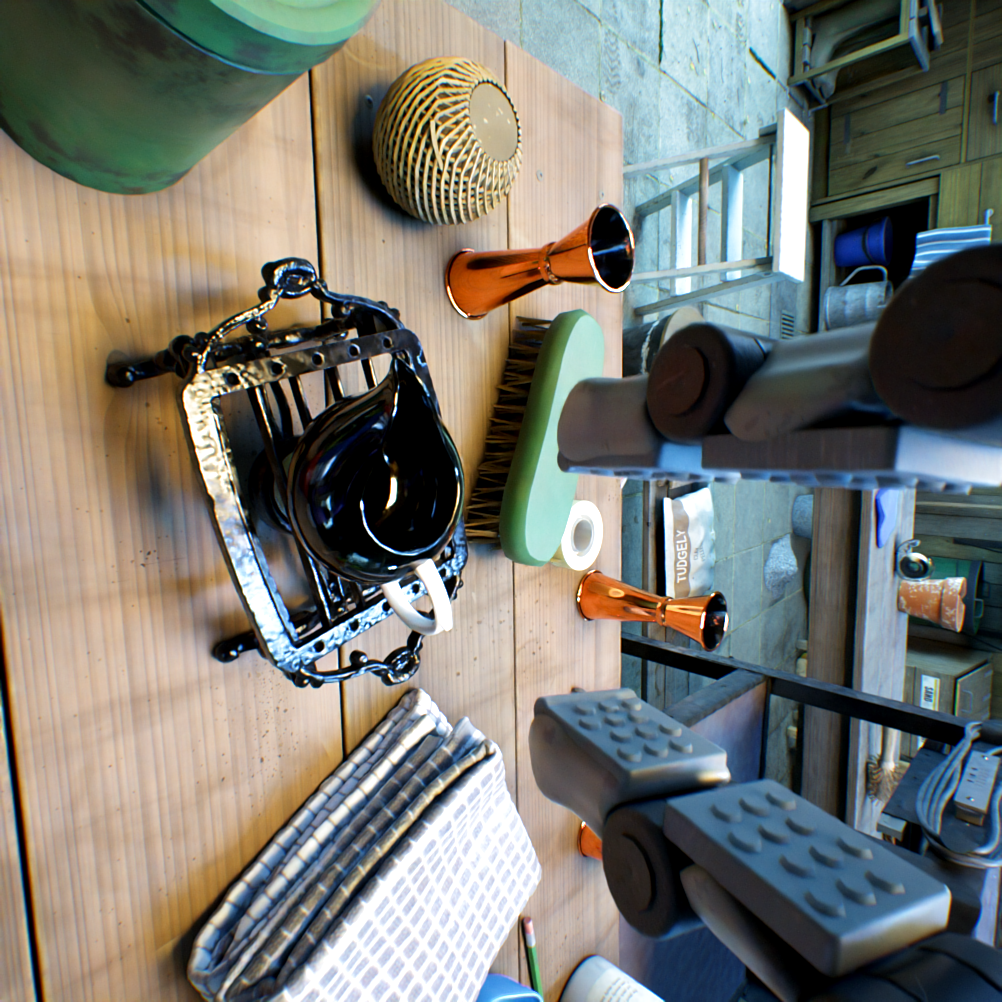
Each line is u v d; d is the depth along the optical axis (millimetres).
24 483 239
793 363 57
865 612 1269
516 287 364
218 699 300
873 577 1287
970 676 2966
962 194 2697
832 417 52
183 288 276
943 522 3316
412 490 284
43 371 241
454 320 394
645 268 2047
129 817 275
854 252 3152
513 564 455
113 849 271
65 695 254
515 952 484
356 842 306
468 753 350
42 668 247
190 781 293
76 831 260
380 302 274
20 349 236
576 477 417
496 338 423
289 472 228
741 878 55
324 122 320
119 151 218
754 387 58
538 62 436
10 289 232
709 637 464
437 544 250
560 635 500
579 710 86
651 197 2044
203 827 299
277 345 290
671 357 66
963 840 629
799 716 1419
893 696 1529
